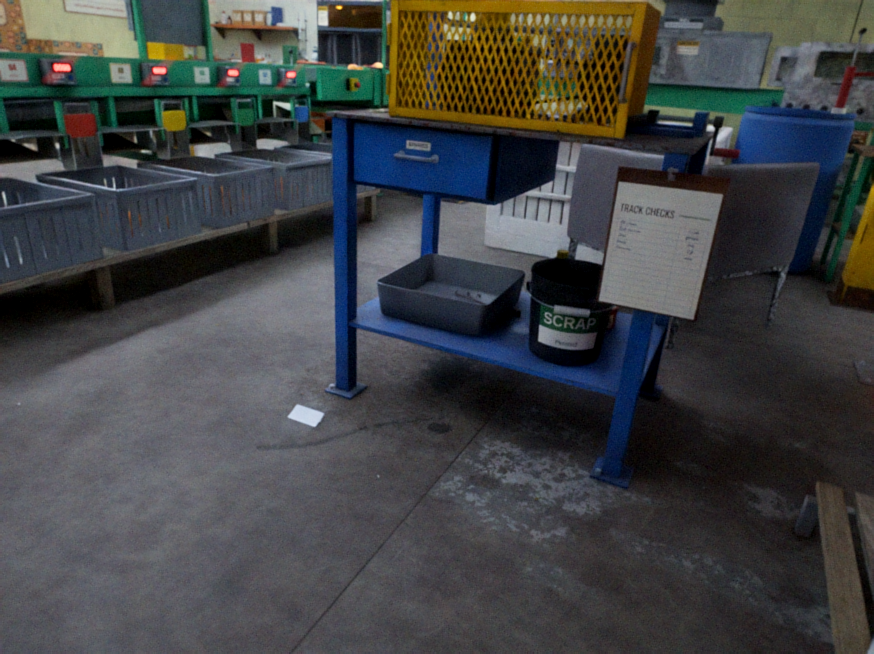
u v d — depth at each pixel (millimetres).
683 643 1158
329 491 1508
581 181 2697
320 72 4019
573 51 5274
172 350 2170
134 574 1234
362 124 1611
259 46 8577
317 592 1219
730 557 1378
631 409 1529
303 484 1527
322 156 3549
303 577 1252
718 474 1670
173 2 3824
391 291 1860
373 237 3751
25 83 2540
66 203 2204
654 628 1186
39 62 2562
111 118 2874
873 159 5177
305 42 8227
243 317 2482
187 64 3220
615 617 1205
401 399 1945
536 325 1668
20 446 1603
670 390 2111
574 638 1154
